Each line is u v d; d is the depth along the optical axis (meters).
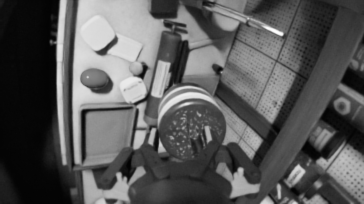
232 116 0.815
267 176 0.465
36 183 1.734
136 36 0.560
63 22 0.455
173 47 0.569
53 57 1.293
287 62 0.606
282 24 0.610
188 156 0.274
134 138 0.752
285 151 0.426
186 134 0.263
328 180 0.431
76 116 0.596
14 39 1.102
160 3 0.510
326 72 0.347
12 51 1.130
